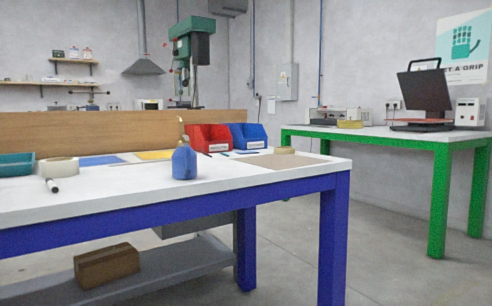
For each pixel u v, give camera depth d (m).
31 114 1.297
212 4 5.276
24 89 4.286
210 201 0.933
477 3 2.585
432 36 2.895
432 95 2.605
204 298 1.853
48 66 4.406
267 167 1.115
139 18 4.720
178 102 2.007
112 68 4.858
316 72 4.122
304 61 4.288
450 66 2.789
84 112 1.403
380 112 3.396
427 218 3.057
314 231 2.833
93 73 4.723
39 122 1.316
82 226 0.750
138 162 1.232
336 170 1.216
